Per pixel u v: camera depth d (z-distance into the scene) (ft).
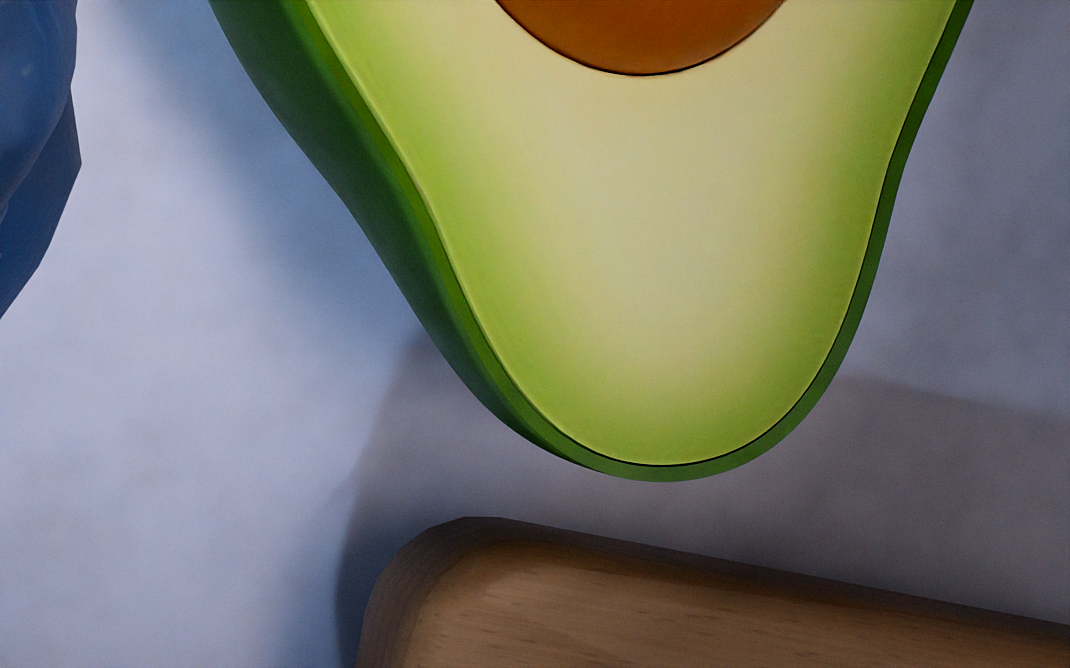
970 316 1.177
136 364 1.111
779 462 1.162
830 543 1.166
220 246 1.117
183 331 1.114
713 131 0.989
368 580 1.129
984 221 1.178
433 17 0.970
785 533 1.163
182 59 1.113
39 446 1.104
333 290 1.126
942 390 1.175
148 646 1.113
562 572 1.030
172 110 1.112
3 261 0.352
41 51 0.328
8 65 0.326
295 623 1.124
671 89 0.986
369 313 1.128
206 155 1.115
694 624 1.039
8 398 1.101
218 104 1.116
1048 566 1.185
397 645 1.030
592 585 1.032
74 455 1.106
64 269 1.105
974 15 1.176
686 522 1.155
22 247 0.353
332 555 1.126
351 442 1.128
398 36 0.968
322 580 1.126
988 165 1.178
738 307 0.992
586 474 1.146
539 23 0.969
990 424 1.179
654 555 1.061
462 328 0.974
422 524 1.133
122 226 1.109
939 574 1.176
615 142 0.983
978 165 1.177
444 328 0.984
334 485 1.126
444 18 0.971
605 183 0.982
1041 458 1.184
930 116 1.173
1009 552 1.181
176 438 1.114
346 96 0.964
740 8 0.959
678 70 0.997
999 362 1.180
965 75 1.176
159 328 1.112
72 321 1.106
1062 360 1.185
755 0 0.961
